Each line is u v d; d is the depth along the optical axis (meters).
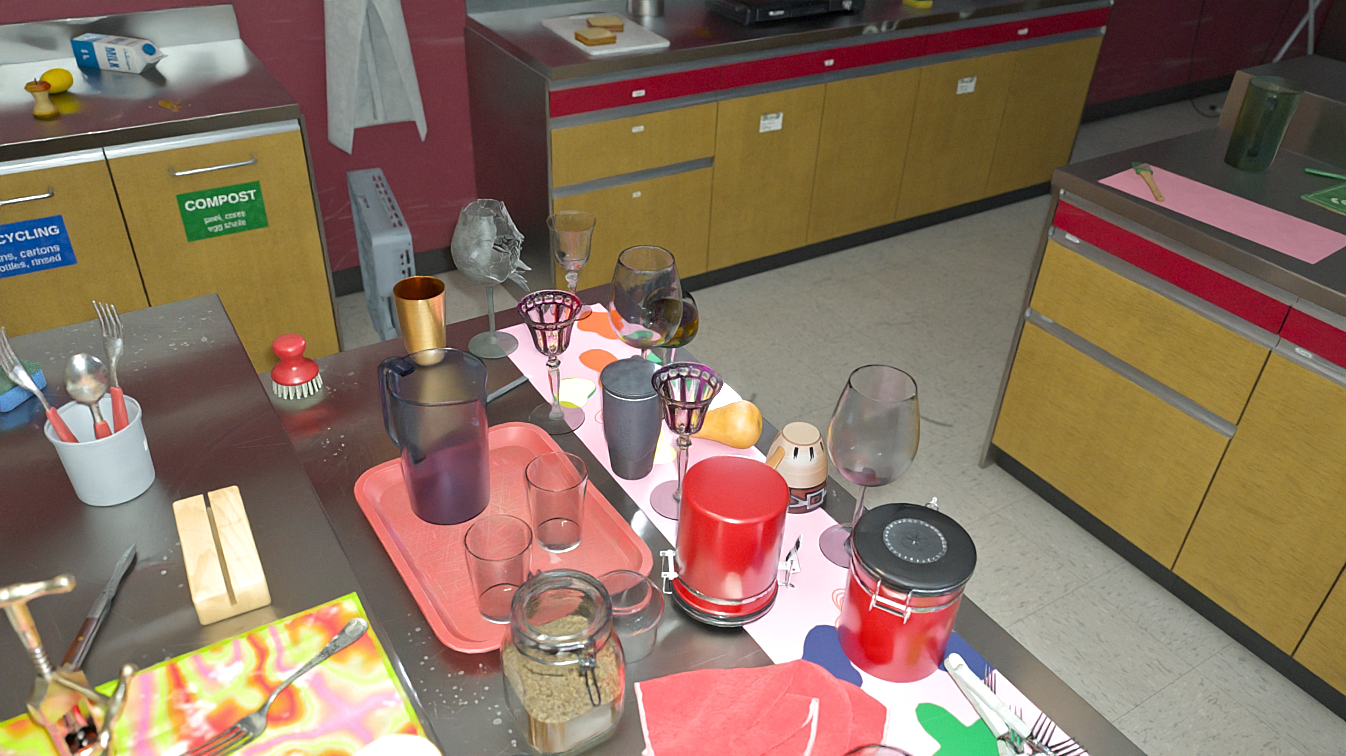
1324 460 2.001
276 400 1.451
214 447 1.126
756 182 3.461
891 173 3.809
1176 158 2.415
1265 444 2.099
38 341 1.289
